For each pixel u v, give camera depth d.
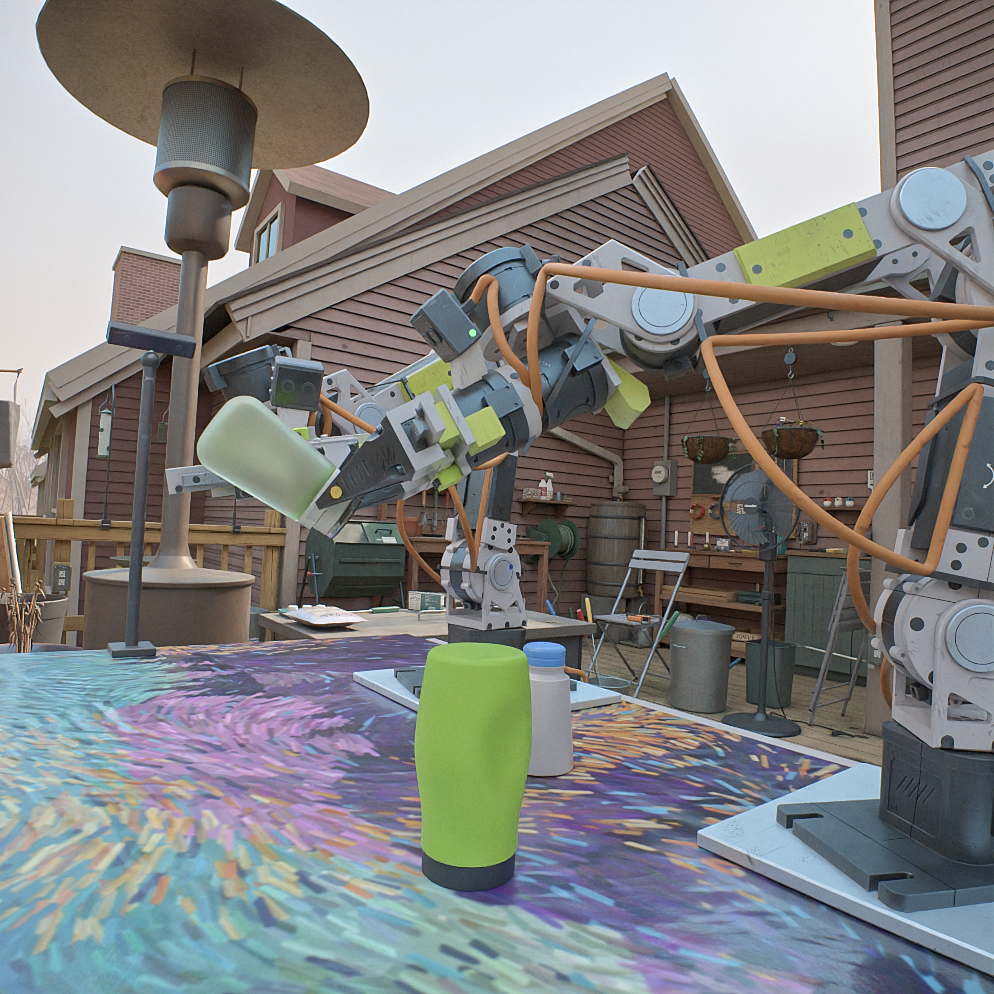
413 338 5.338
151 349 0.987
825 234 0.426
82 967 0.286
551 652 0.584
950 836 0.385
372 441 0.407
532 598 6.075
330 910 0.351
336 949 0.317
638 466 6.624
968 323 0.390
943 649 0.397
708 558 5.376
